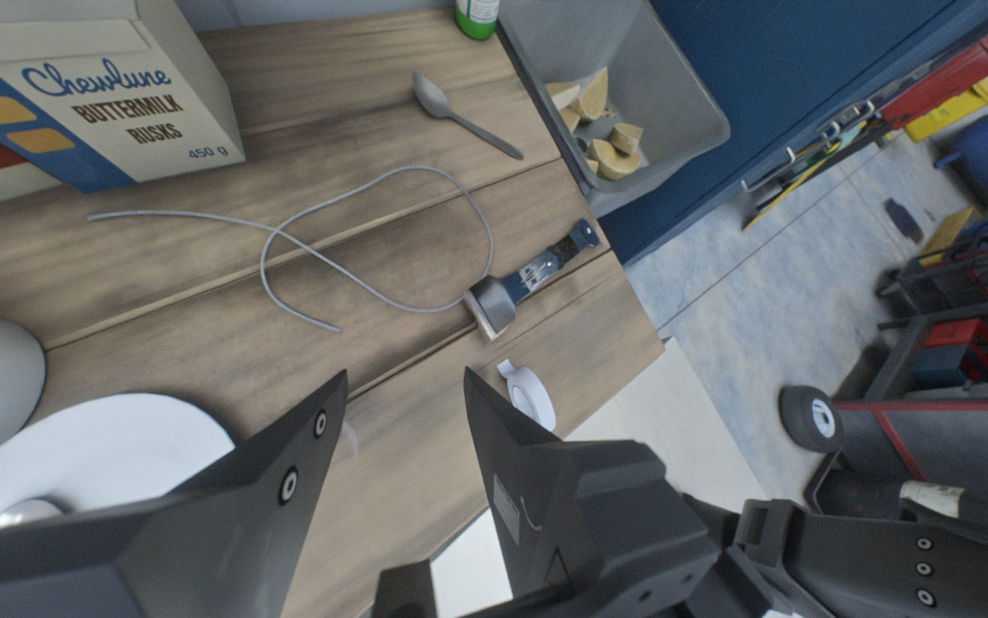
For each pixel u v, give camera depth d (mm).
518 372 249
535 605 56
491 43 422
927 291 1956
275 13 347
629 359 331
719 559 64
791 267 1901
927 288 1967
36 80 180
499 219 340
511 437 80
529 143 386
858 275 2068
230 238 261
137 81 202
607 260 363
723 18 531
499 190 351
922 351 1618
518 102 402
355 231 293
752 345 1618
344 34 359
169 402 204
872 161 2628
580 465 54
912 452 1324
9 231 223
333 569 215
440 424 261
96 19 172
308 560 213
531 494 70
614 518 52
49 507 182
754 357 1596
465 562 291
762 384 1556
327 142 312
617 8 579
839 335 1830
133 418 198
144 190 254
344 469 234
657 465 59
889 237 2326
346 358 257
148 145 235
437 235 313
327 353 254
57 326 214
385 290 283
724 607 59
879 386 1505
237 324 243
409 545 231
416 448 251
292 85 320
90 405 194
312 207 283
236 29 322
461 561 291
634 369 329
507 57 423
